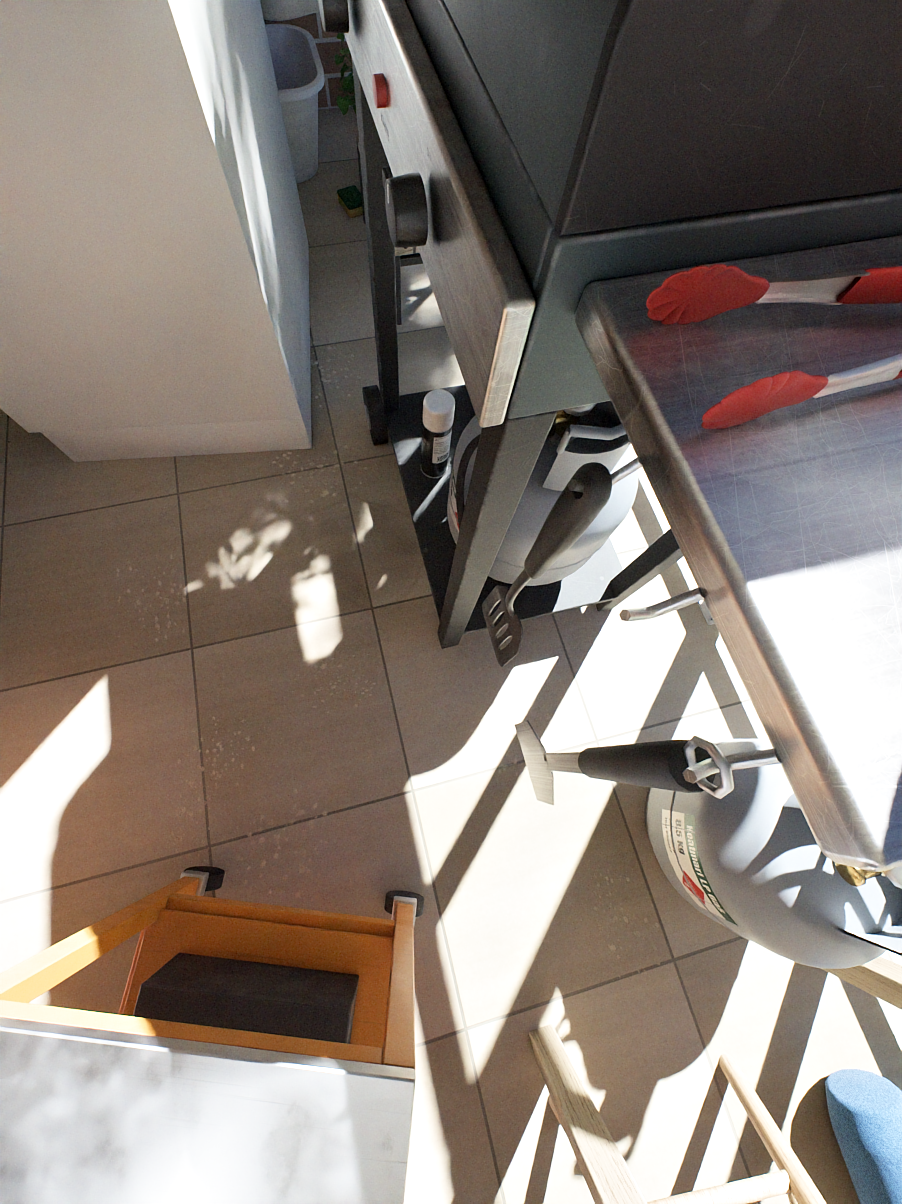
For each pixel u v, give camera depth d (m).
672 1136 0.791
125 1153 0.349
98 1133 0.352
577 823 0.946
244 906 0.706
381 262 0.800
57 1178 0.343
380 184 0.692
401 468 1.086
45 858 0.891
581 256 0.231
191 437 1.134
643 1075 0.816
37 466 1.171
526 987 0.852
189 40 0.550
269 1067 0.368
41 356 0.885
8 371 0.910
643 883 0.915
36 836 0.903
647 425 0.219
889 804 0.162
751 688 0.191
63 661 1.015
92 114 0.574
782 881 0.628
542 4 0.193
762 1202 0.767
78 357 0.895
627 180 0.202
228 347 0.906
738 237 0.243
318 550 1.124
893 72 0.188
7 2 0.487
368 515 1.160
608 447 0.718
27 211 0.663
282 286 0.995
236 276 0.778
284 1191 0.345
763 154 0.206
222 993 0.576
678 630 1.090
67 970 0.501
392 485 1.191
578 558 0.802
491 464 0.397
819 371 0.227
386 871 0.905
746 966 0.875
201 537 1.124
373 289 0.851
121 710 0.986
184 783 0.944
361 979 0.667
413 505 1.055
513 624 0.459
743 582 0.188
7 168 0.616
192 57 0.555
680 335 0.231
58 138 0.593
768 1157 0.786
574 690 1.035
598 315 0.238
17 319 0.812
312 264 1.441
